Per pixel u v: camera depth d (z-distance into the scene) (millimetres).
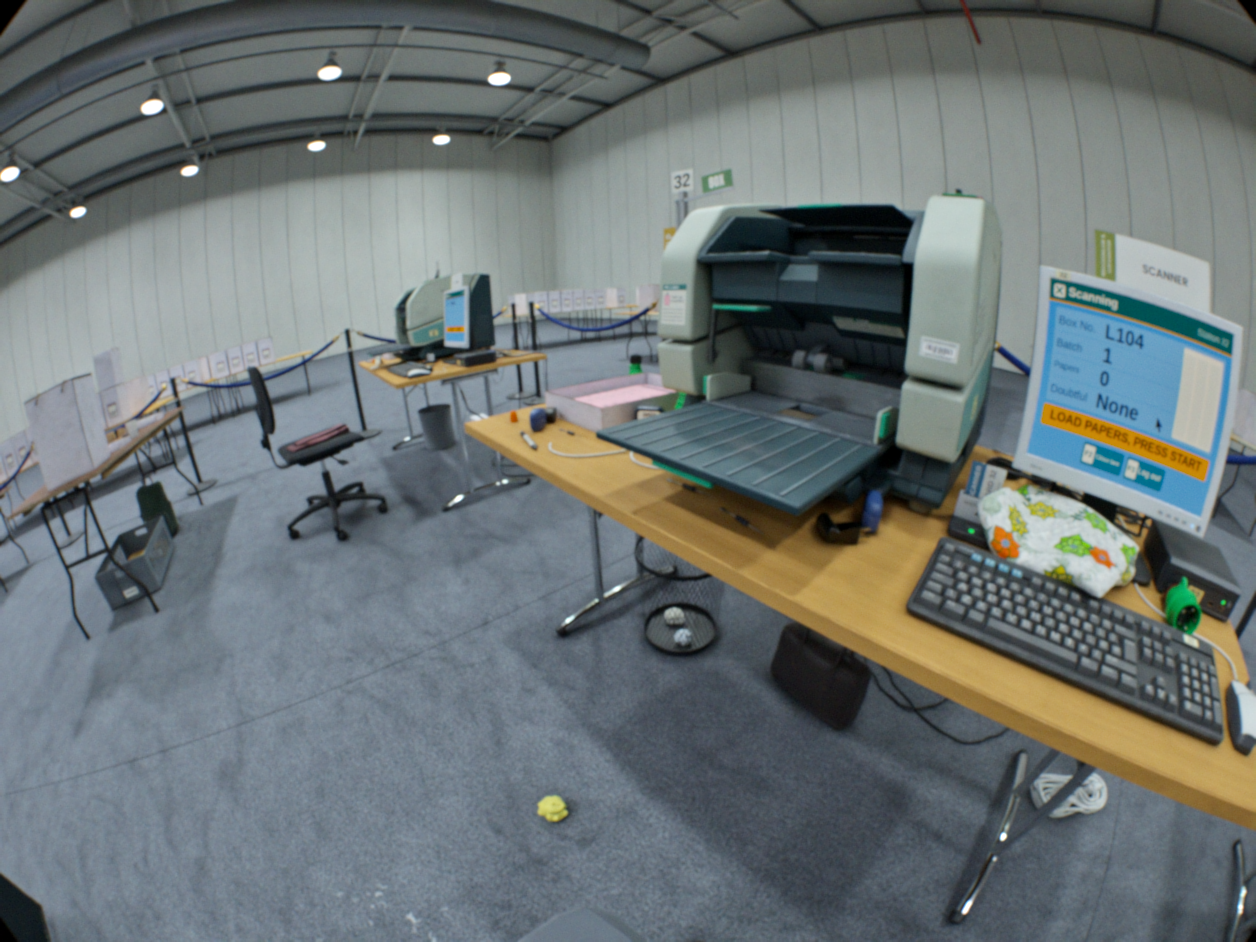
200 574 1546
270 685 1042
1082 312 376
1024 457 494
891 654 350
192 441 4202
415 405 4572
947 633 353
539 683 1189
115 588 1148
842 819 729
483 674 1212
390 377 1964
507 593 1585
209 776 662
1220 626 187
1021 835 432
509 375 5866
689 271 703
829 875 608
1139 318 301
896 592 423
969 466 732
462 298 2006
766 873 643
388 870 609
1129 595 318
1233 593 176
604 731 1034
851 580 452
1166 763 118
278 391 7222
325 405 5147
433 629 1387
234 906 365
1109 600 324
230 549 1788
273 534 1959
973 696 285
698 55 9251
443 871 638
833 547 516
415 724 1015
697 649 1274
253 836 563
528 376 5693
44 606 910
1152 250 249
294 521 1899
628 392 1185
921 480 545
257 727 879
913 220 567
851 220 653
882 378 676
